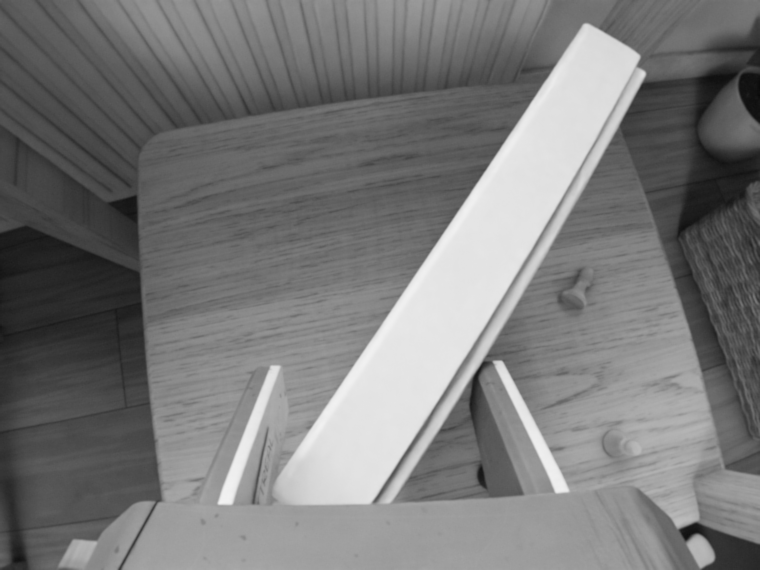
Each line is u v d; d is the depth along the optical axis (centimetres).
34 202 35.2
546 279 33.6
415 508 7.0
